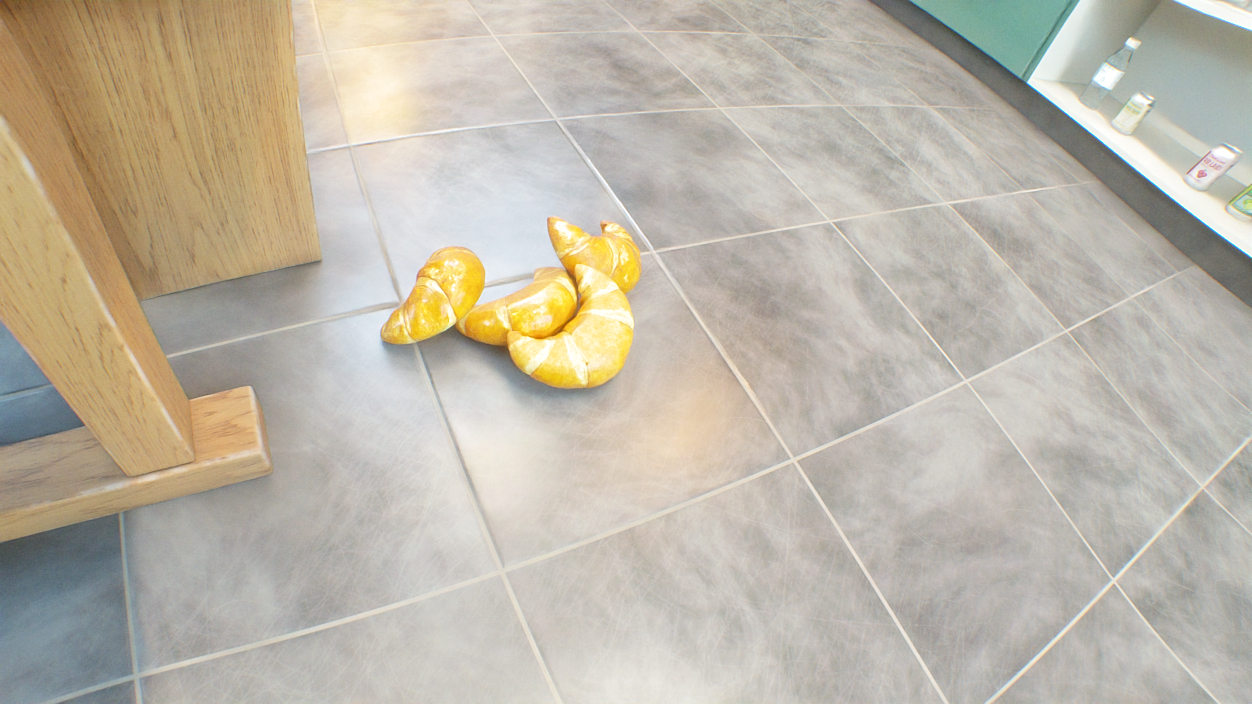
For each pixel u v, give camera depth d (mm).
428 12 1258
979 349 881
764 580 596
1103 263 1162
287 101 573
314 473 581
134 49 456
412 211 838
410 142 938
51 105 453
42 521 460
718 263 882
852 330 849
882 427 748
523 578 558
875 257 970
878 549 638
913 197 1124
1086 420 832
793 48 1488
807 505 660
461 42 1182
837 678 540
